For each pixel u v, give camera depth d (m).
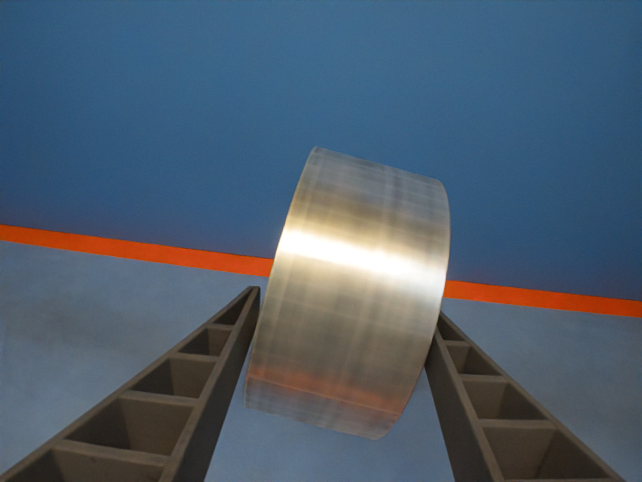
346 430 0.132
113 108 0.455
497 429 0.078
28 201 0.568
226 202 0.527
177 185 0.518
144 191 0.530
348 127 0.440
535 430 0.078
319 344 0.110
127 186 0.528
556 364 0.462
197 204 0.534
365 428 0.126
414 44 0.376
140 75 0.426
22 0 0.381
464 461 0.079
